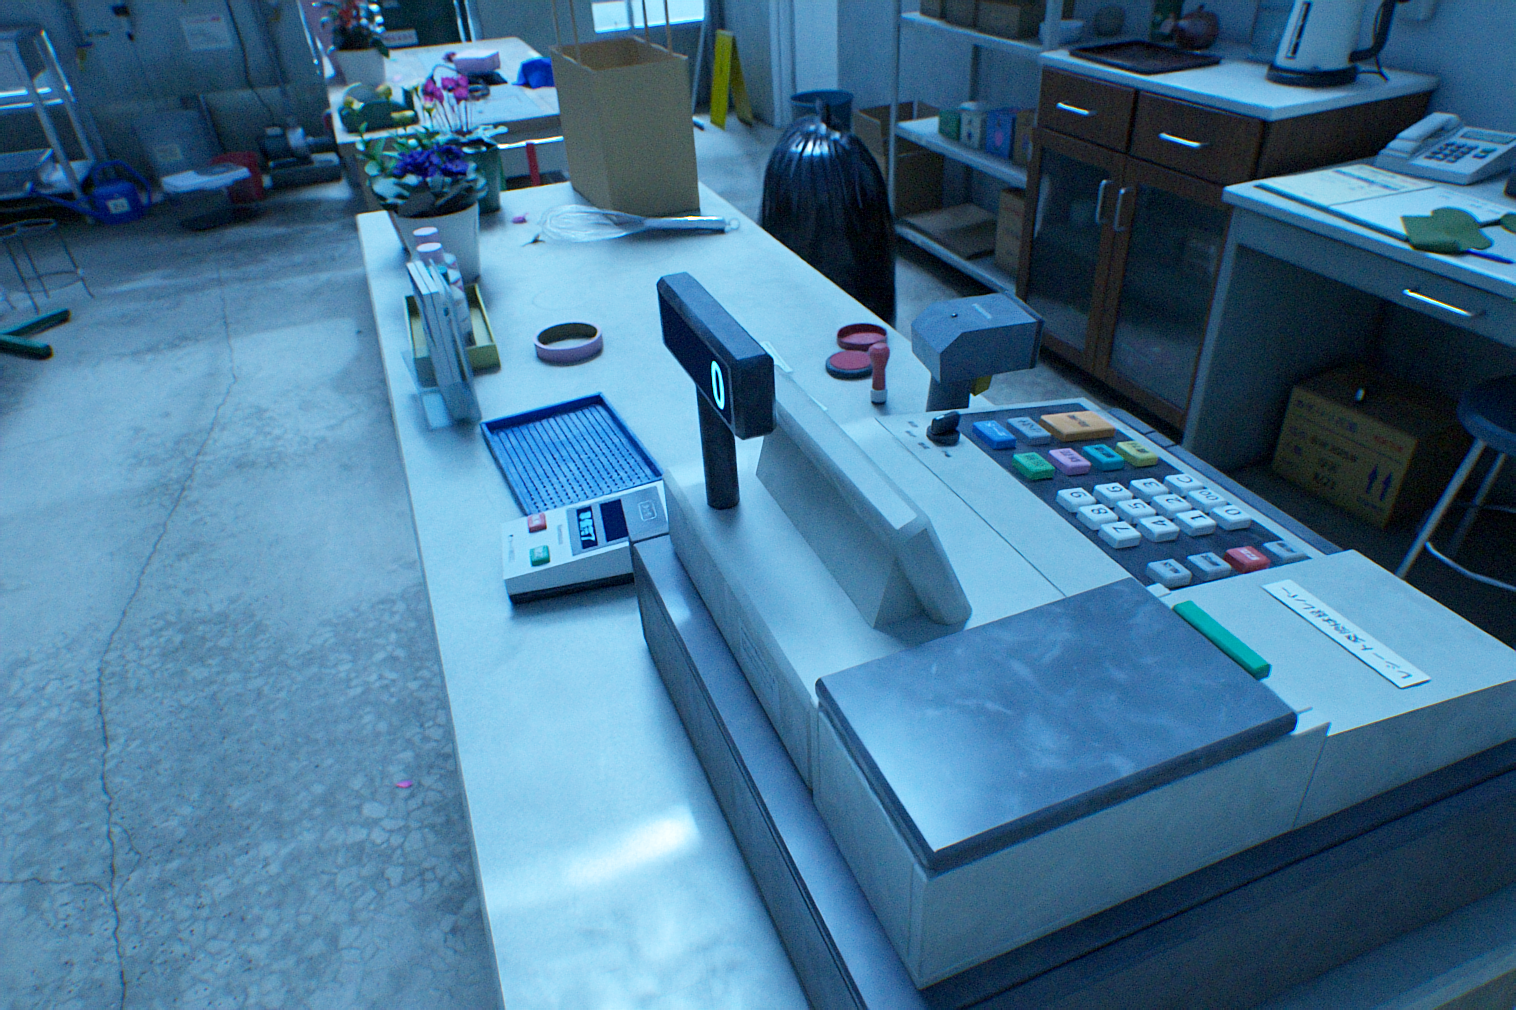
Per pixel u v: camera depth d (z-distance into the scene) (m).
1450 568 2.104
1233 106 2.124
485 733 0.706
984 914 0.412
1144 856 0.438
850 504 0.538
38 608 2.265
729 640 0.600
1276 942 0.478
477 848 0.624
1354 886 0.478
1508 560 2.115
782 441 0.616
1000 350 0.831
